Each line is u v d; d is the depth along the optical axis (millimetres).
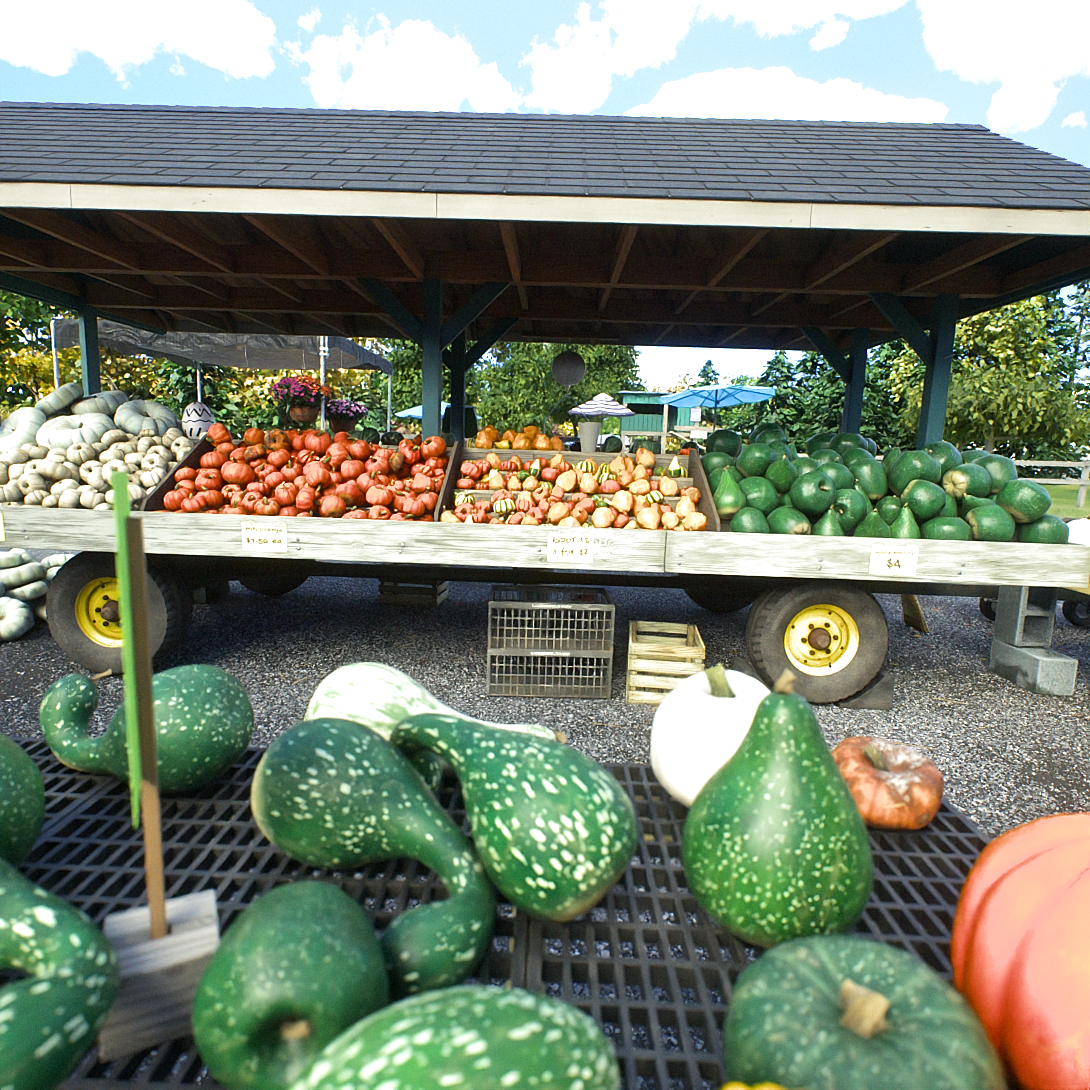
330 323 5082
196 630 4263
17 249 3382
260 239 4801
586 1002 623
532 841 665
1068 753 2895
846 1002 491
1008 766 2753
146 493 3121
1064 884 500
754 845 662
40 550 6931
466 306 3579
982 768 2727
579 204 2547
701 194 2547
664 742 921
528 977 649
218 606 4910
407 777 781
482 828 702
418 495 3429
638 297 5160
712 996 1535
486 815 700
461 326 3594
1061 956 472
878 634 3236
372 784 753
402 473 3516
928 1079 425
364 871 801
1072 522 3474
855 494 3064
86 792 955
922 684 3717
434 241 4754
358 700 969
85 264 3573
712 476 3415
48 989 454
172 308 4618
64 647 3351
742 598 5116
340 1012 484
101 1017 478
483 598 5438
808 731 688
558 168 2856
